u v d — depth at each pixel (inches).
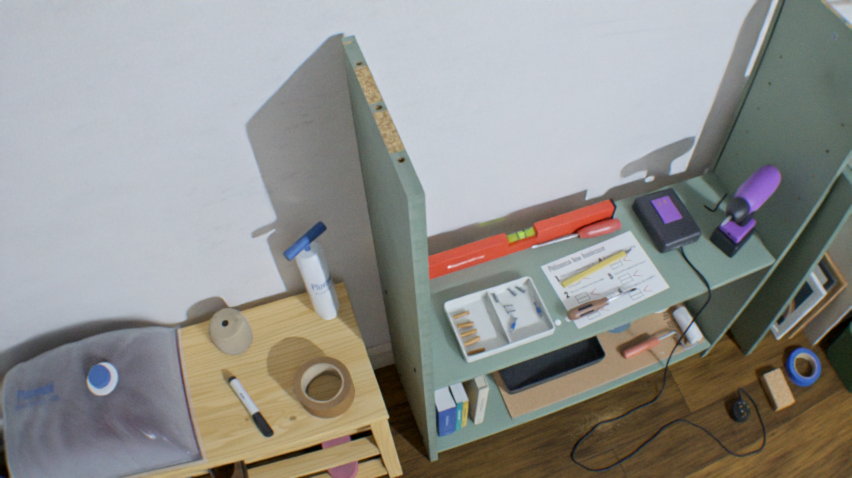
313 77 32.78
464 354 42.49
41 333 41.68
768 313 55.11
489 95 38.38
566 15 34.80
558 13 34.50
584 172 48.67
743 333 61.83
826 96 36.16
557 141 44.35
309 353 44.50
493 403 58.26
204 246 40.73
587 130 44.43
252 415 41.18
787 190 43.36
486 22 33.51
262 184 38.03
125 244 37.75
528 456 58.08
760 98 43.30
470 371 42.66
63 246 35.66
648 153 49.52
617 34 37.31
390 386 62.70
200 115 32.04
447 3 31.63
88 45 25.85
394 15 31.21
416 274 29.07
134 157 32.52
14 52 24.19
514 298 45.70
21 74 25.30
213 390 42.82
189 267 41.92
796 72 38.36
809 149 39.56
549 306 45.37
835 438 56.31
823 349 62.62
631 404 60.64
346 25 30.74
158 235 38.25
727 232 45.99
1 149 28.08
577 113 42.51
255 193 38.45
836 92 35.07
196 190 36.38
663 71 41.64
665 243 46.61
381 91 35.27
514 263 47.55
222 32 28.42
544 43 36.16
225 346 42.66
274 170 37.43
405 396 62.05
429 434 50.25
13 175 29.76
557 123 42.71
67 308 40.56
